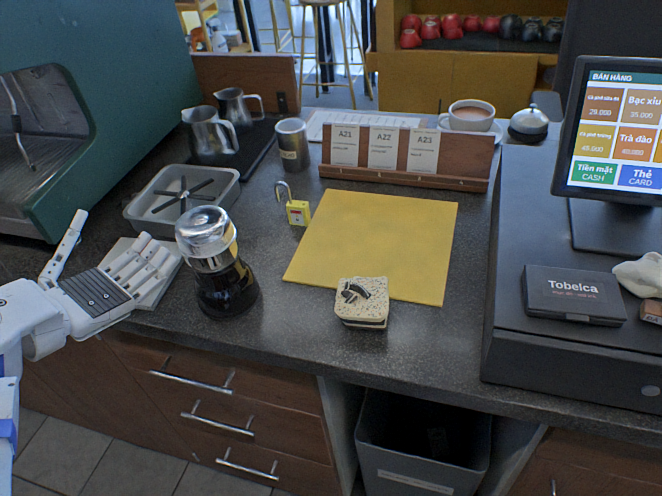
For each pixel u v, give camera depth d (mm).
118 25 822
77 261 816
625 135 520
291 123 940
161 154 1064
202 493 1375
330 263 747
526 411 554
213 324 682
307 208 806
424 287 692
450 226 785
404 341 630
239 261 655
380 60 2176
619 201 544
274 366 721
